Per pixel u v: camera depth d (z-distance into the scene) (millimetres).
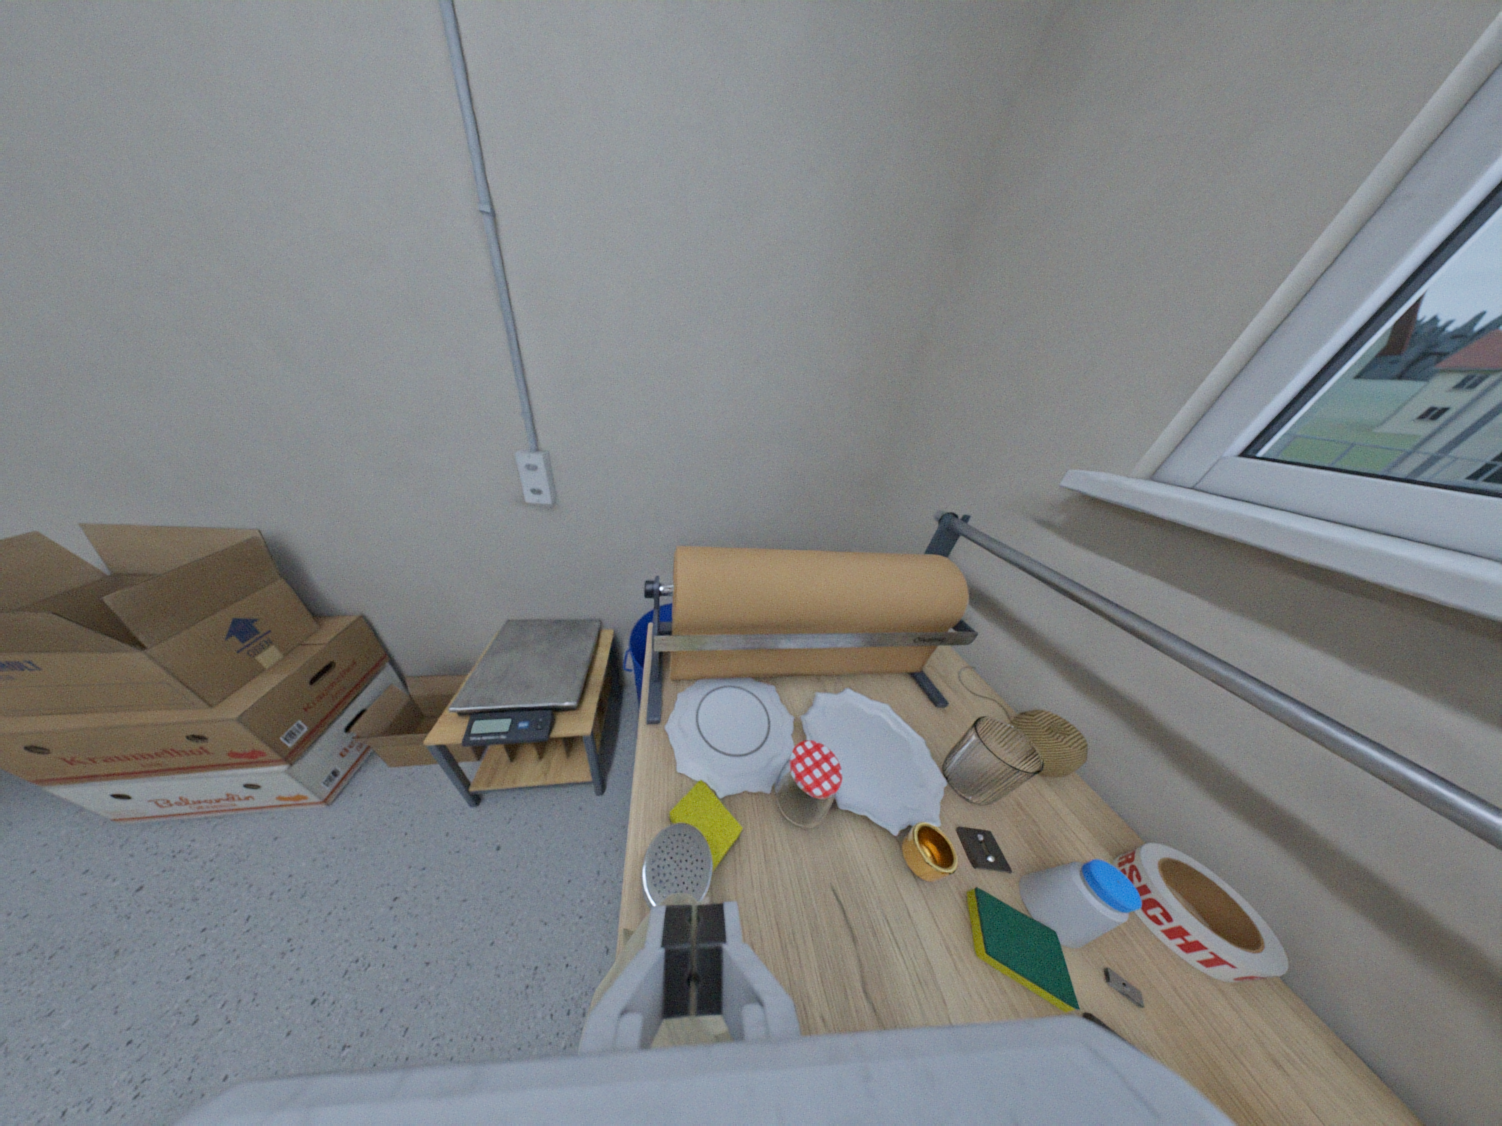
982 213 750
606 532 1101
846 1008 306
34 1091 623
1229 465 434
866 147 690
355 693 1107
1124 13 518
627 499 1047
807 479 1090
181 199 613
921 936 353
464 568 1107
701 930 101
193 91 553
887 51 624
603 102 614
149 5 508
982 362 740
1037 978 321
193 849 924
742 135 659
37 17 502
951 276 830
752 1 575
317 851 948
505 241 697
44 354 701
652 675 589
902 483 986
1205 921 390
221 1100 59
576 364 833
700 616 467
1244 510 370
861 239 771
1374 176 332
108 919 804
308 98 571
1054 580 484
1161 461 493
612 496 1035
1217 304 421
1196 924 351
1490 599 247
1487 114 301
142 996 721
